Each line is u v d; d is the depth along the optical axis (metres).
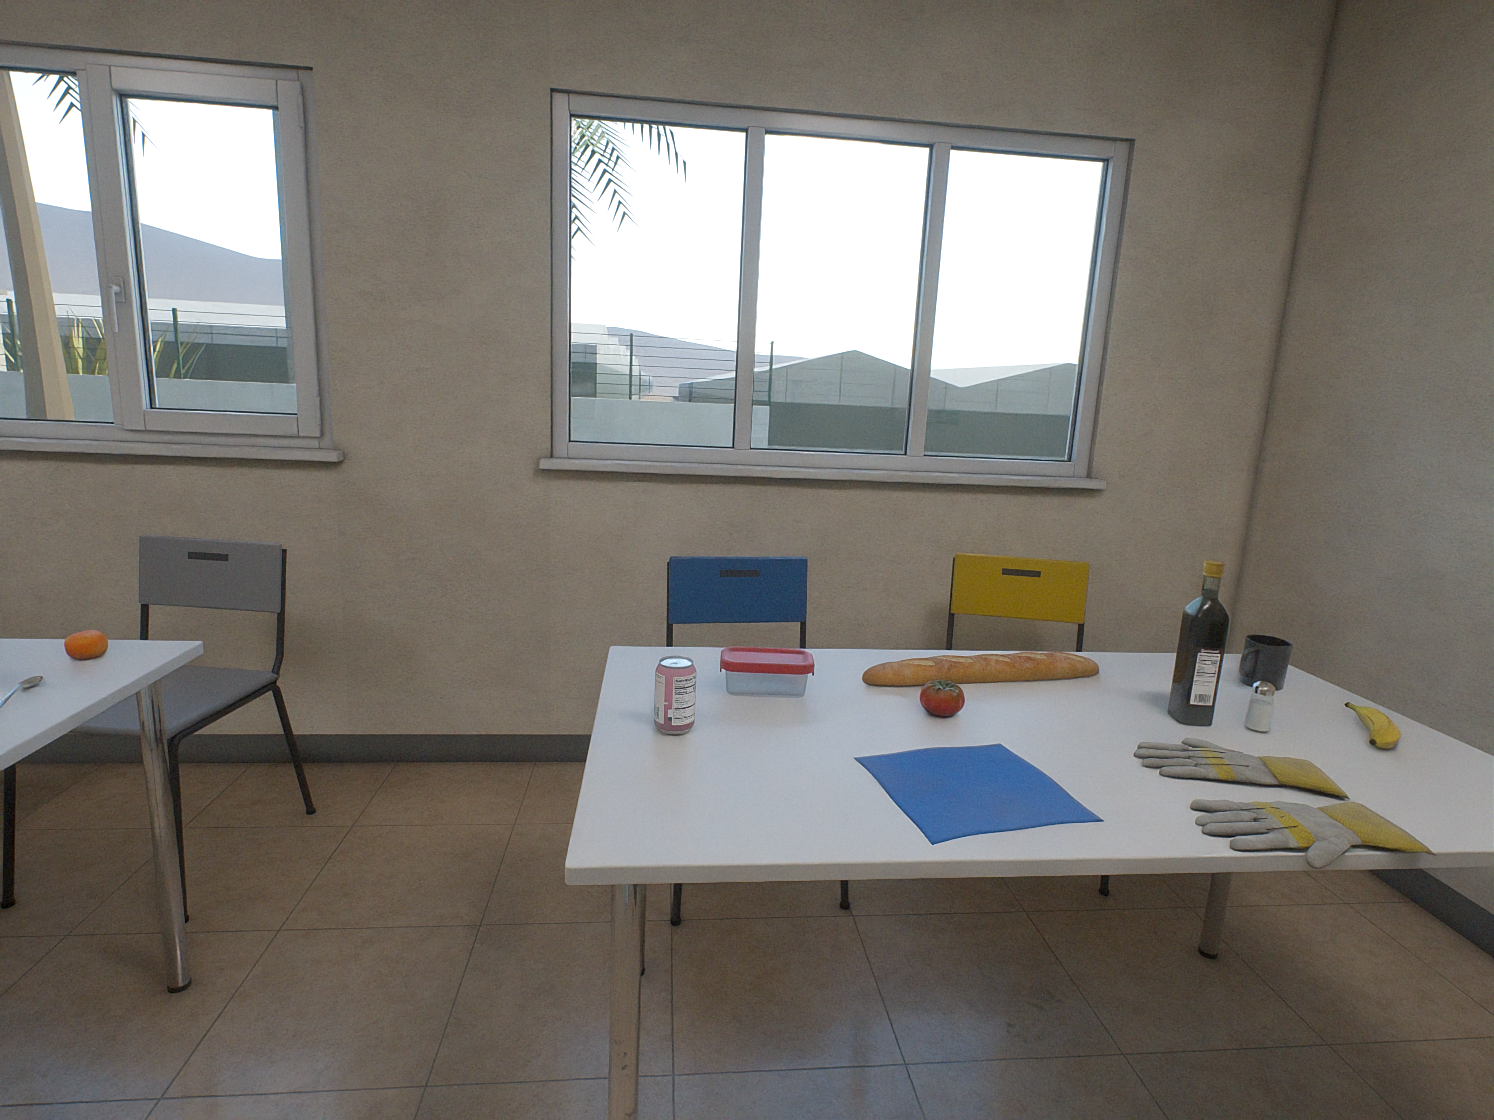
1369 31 2.387
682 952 1.848
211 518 2.468
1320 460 2.524
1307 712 1.509
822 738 1.293
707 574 2.260
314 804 2.399
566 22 2.298
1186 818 1.095
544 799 2.491
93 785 2.446
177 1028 1.570
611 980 1.023
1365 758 1.317
